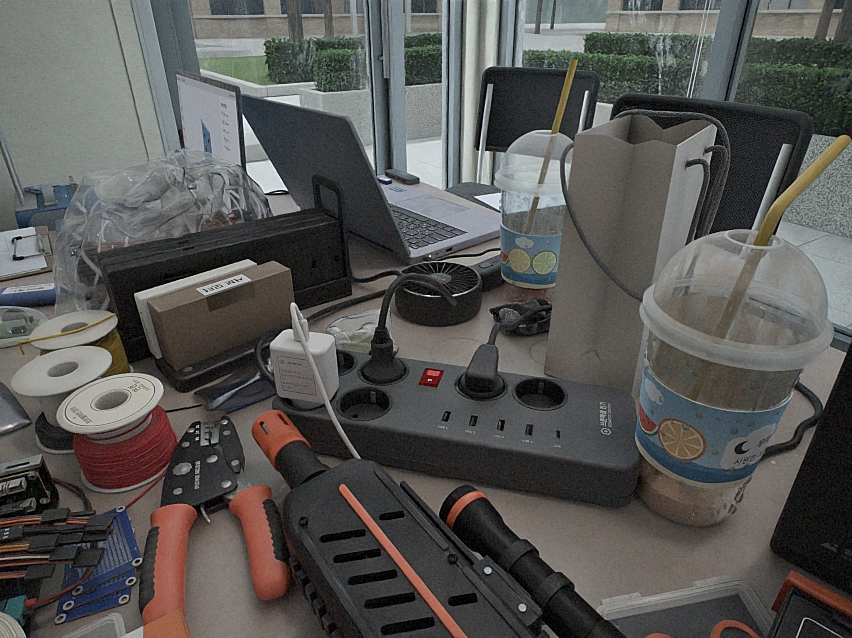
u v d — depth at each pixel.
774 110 1.103
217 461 0.423
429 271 0.674
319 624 0.300
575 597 0.286
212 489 0.396
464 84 2.703
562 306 0.506
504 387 0.464
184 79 0.903
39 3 1.735
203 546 0.371
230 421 0.468
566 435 0.406
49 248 0.841
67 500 0.408
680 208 0.445
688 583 0.344
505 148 2.087
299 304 0.660
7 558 0.316
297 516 0.323
